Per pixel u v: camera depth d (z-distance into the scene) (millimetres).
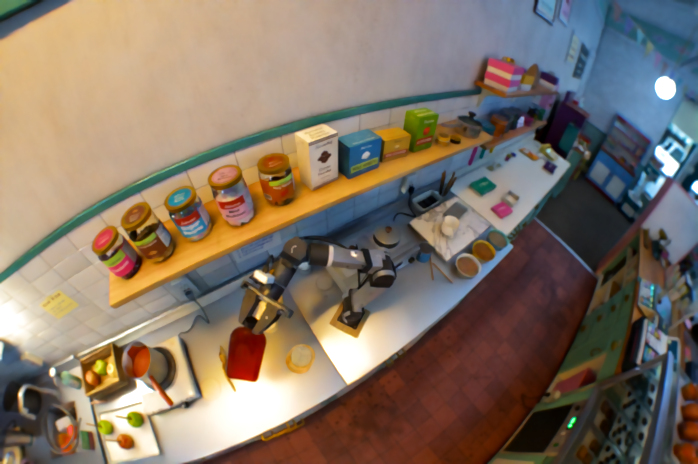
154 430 595
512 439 1069
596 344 1090
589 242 2398
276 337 924
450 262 1176
